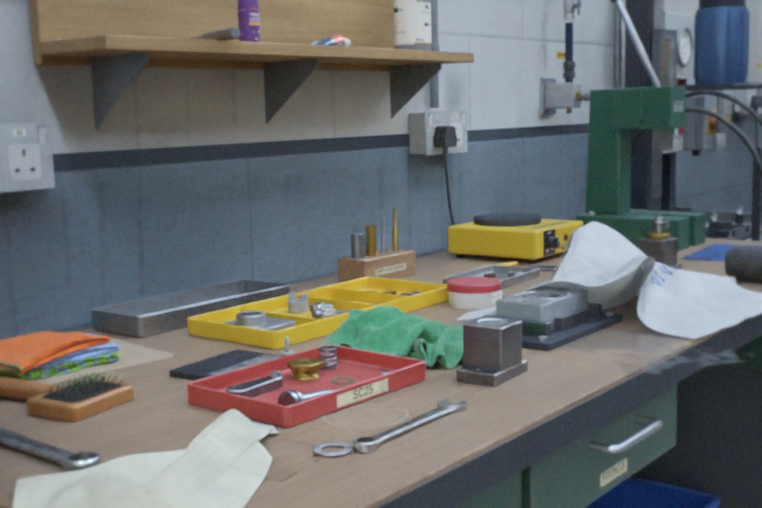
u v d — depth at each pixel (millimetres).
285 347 1267
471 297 1528
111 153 1494
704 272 1814
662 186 2917
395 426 960
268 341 1311
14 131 1320
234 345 1338
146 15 1498
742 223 2681
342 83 1887
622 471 1228
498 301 1345
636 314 1469
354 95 1916
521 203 2423
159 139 1562
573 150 2608
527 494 1061
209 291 1628
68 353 1205
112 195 1500
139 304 1520
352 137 1919
